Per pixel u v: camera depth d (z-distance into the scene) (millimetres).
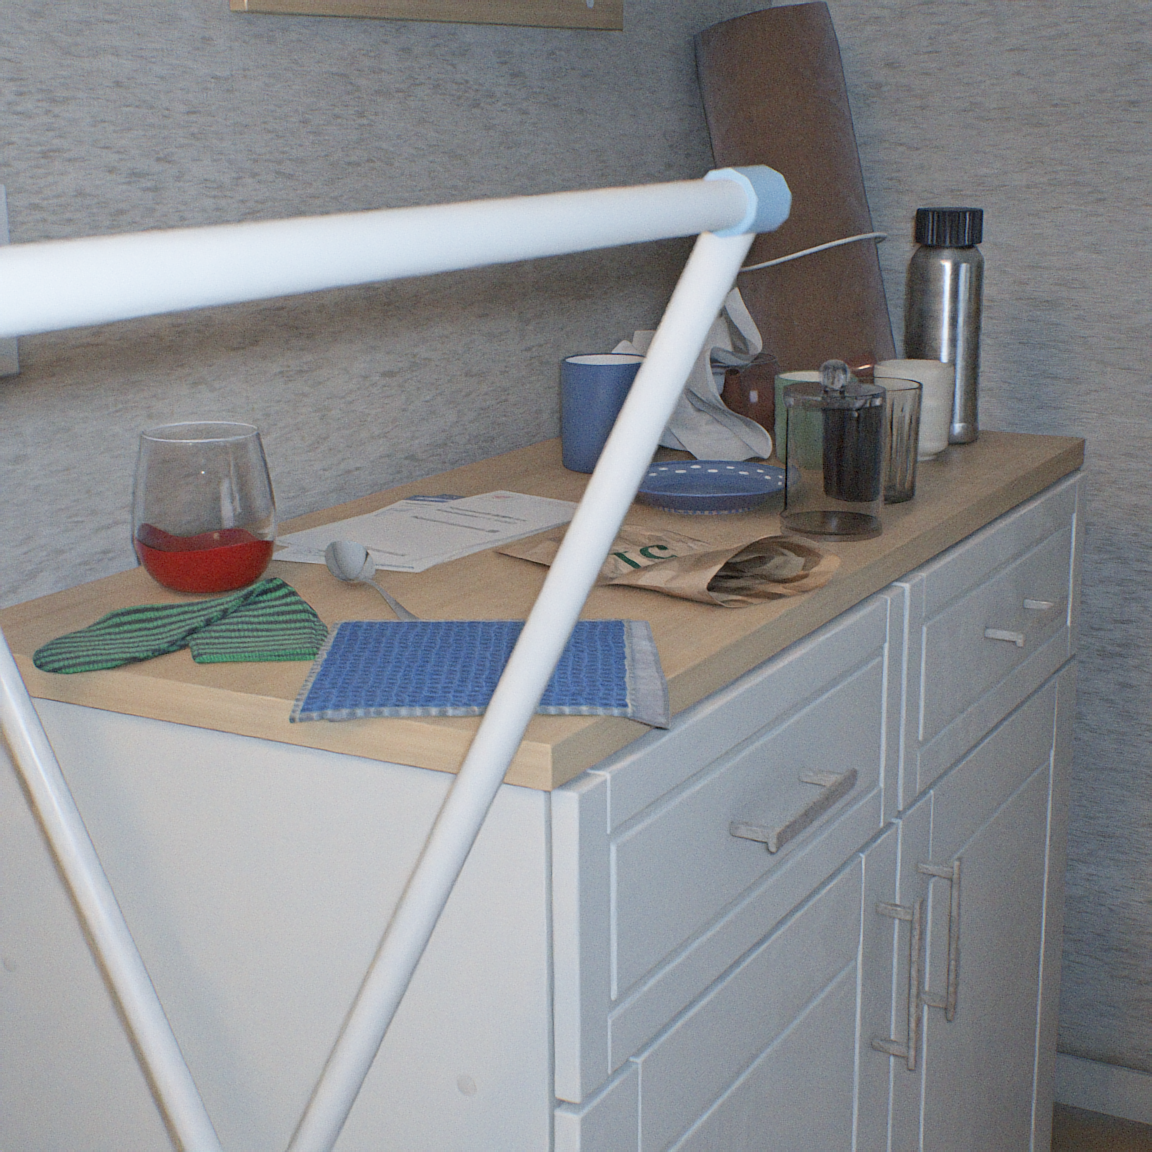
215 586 1262
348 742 1037
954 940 1487
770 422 1809
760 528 1456
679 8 2029
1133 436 2134
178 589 1267
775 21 1984
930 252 1760
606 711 1018
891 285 2230
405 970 898
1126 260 2098
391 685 1062
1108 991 2283
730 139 2025
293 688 1072
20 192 1254
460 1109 1066
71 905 1179
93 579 1352
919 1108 1566
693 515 1502
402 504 1544
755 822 1202
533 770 984
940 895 1554
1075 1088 2320
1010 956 1762
